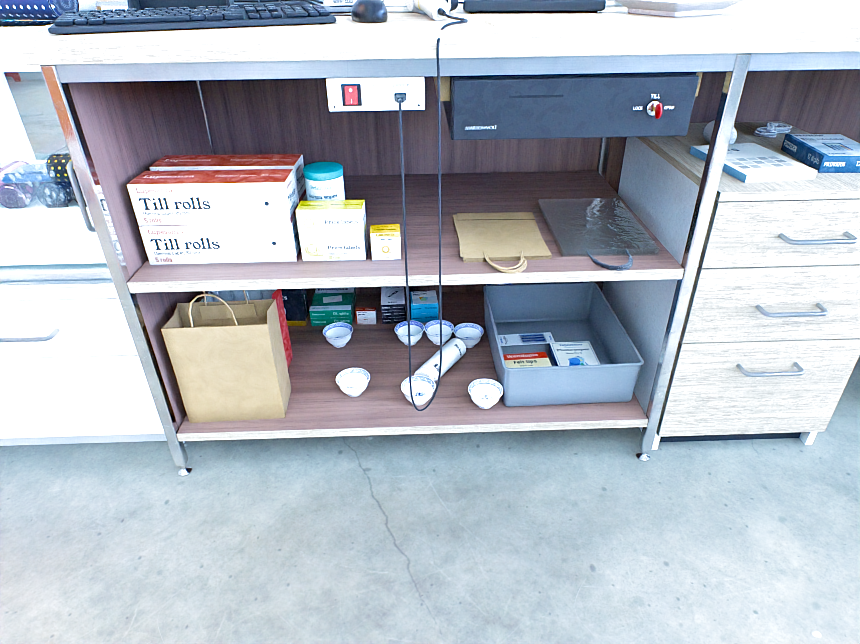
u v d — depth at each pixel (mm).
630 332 1573
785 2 1365
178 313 1319
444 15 1016
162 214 1139
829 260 1168
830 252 1159
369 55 917
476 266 1172
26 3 1097
